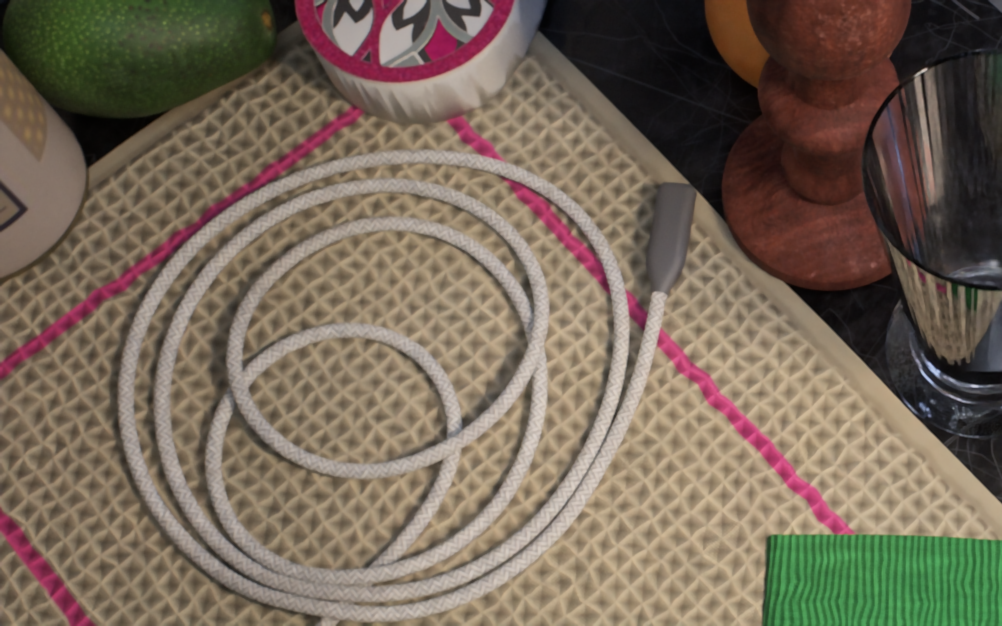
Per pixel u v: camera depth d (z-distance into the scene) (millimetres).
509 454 651
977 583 634
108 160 689
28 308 667
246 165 689
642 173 692
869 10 553
